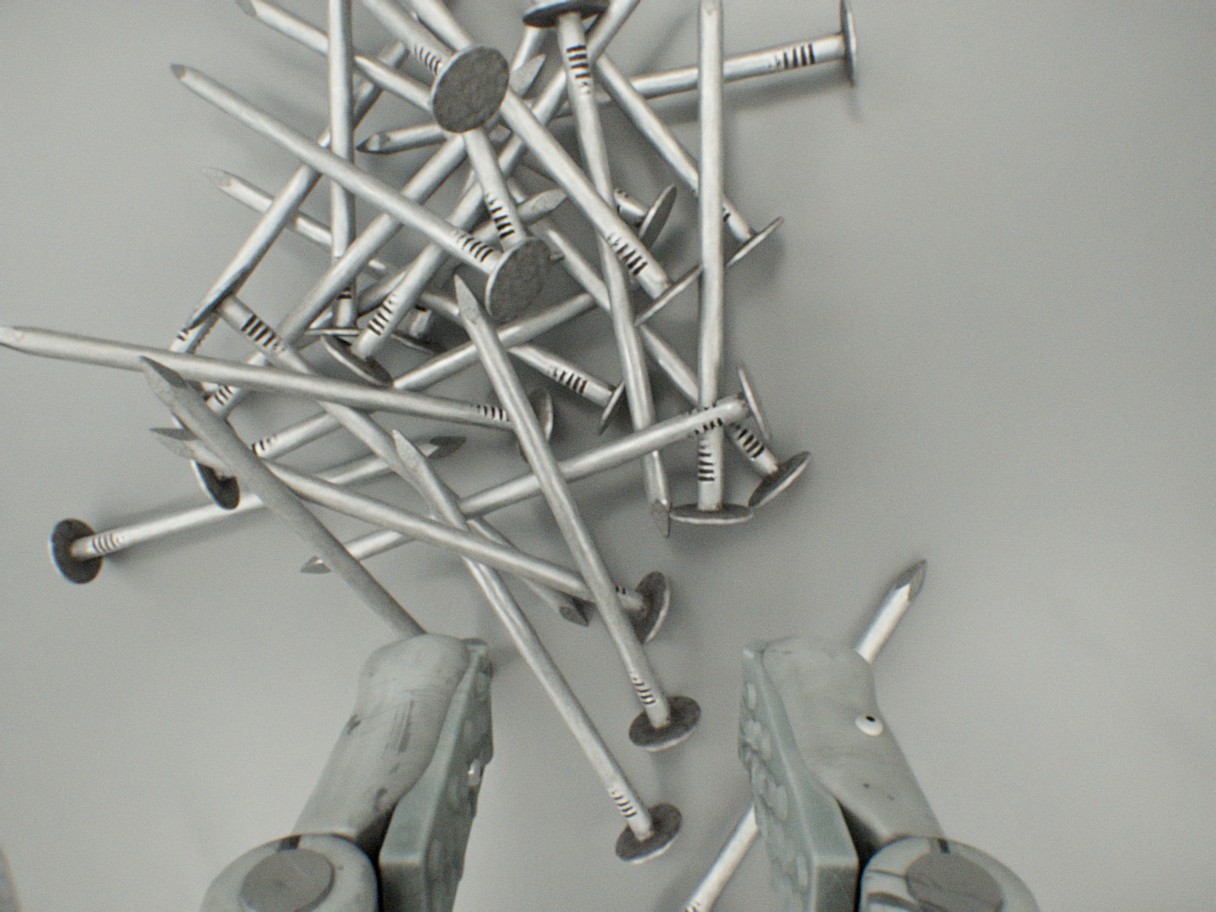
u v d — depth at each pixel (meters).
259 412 0.146
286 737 0.151
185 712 0.154
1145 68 0.115
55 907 0.164
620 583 0.136
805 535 0.129
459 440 0.137
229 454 0.104
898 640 0.128
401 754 0.087
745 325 0.128
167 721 0.155
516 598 0.140
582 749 0.129
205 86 0.130
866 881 0.074
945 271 0.122
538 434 0.117
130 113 0.146
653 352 0.122
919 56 0.120
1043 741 0.125
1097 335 0.119
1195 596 0.119
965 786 0.128
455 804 0.087
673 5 0.126
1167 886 0.123
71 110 0.148
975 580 0.125
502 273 0.107
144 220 0.147
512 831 0.143
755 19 0.124
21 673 0.161
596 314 0.133
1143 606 0.121
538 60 0.116
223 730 0.153
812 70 0.123
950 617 0.126
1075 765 0.124
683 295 0.130
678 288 0.111
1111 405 0.119
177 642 0.153
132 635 0.155
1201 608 0.119
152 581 0.153
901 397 0.125
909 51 0.121
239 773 0.153
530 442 0.117
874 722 0.092
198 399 0.100
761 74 0.119
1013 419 0.122
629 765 0.138
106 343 0.108
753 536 0.131
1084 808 0.125
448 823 0.087
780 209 0.126
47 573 0.158
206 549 0.151
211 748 0.154
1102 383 0.119
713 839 0.136
